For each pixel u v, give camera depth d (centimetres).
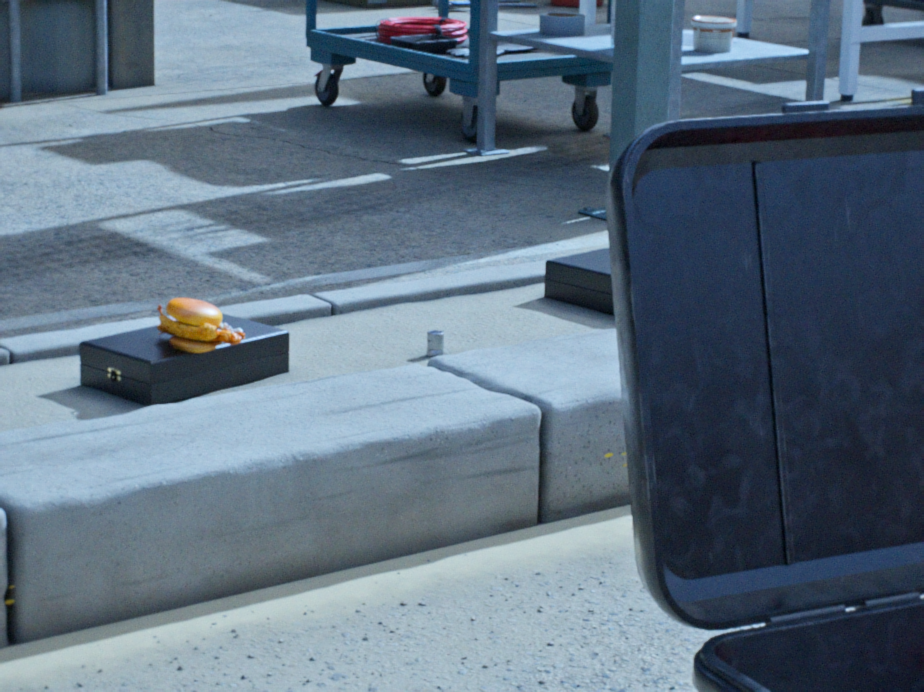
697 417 214.5
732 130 211.8
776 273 218.4
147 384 339.0
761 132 214.3
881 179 223.7
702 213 214.8
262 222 533.7
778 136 216.6
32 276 477.4
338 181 583.0
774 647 209.7
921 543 225.6
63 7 700.1
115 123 656.4
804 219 219.8
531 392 339.1
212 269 487.5
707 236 215.1
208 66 766.4
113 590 295.6
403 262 498.2
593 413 339.0
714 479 215.3
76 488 292.3
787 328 218.9
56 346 364.3
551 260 407.3
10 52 682.9
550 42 600.4
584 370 350.5
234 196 561.6
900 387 224.6
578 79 657.3
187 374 343.3
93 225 526.1
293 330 384.8
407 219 541.0
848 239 222.0
